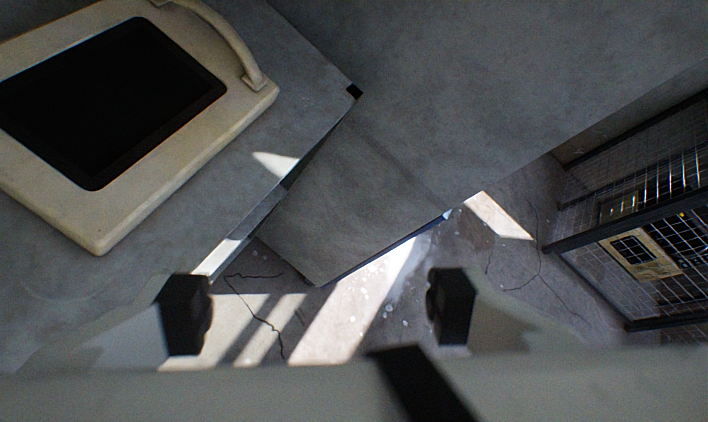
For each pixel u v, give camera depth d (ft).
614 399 0.207
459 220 7.119
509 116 2.251
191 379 0.211
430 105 2.451
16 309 1.271
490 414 0.196
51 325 1.298
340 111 2.322
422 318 5.889
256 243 5.072
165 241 1.571
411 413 0.182
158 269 1.520
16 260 1.319
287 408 0.195
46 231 1.391
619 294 8.737
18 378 0.210
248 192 1.831
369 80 2.544
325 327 5.089
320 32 2.478
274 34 2.302
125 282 1.449
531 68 2.020
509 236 7.640
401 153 2.832
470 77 2.207
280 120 2.082
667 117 7.840
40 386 0.204
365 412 0.194
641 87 1.843
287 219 4.247
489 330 0.339
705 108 7.046
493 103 2.245
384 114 2.670
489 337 0.341
